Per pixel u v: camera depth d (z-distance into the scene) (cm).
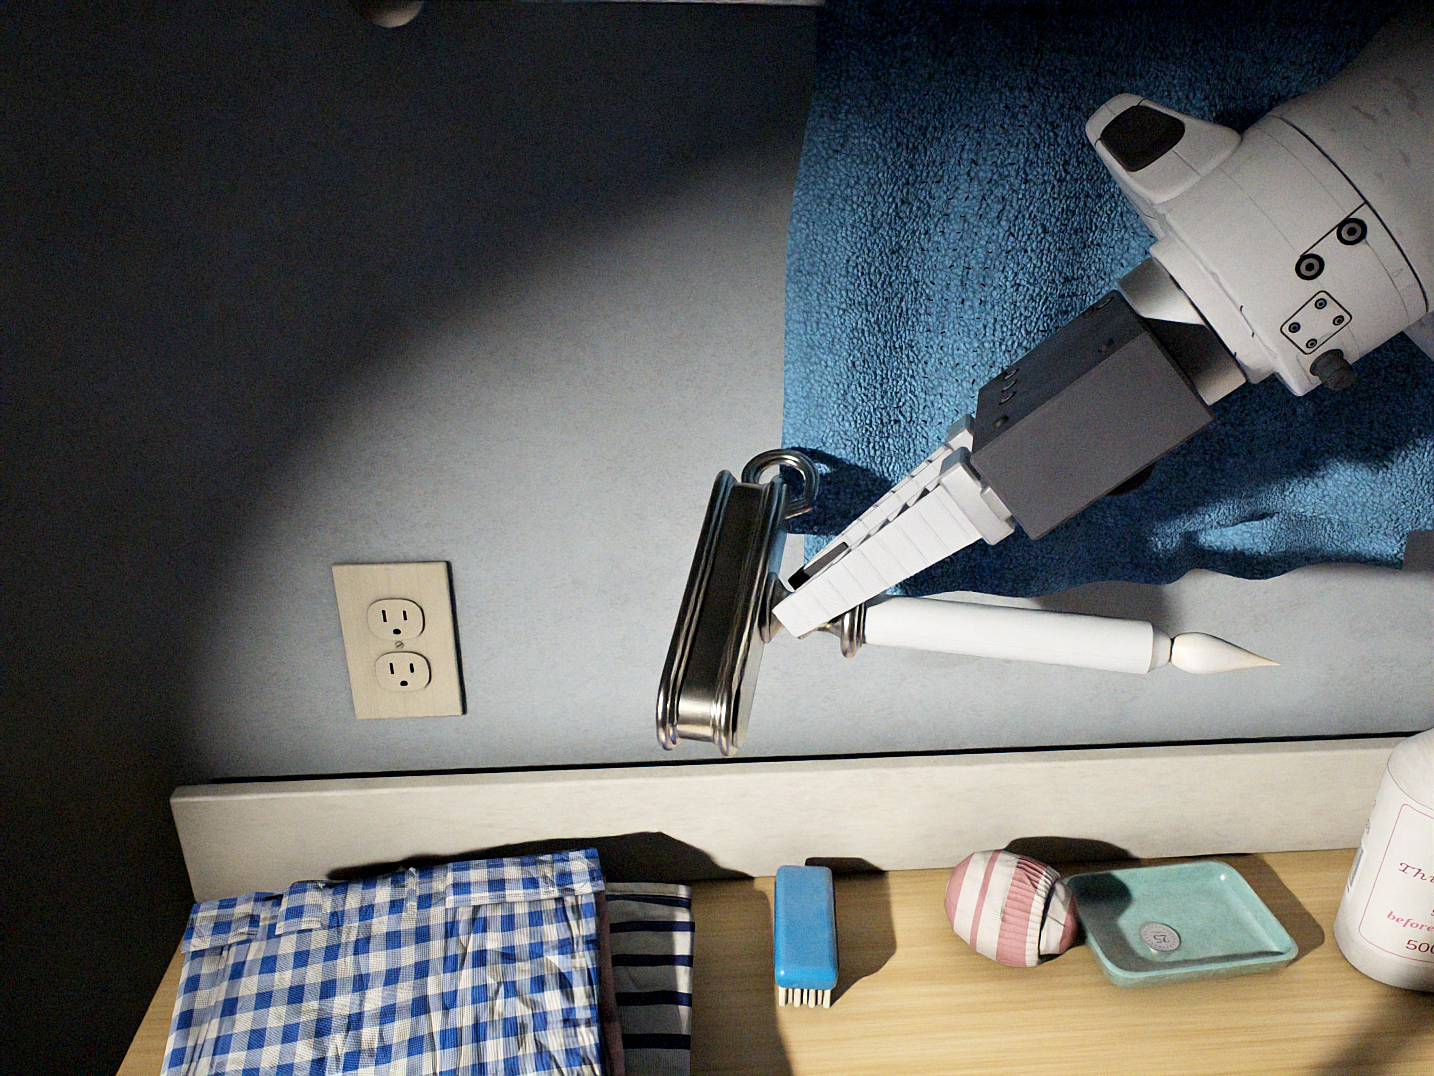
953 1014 66.9
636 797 73.2
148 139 56.9
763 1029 65.7
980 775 74.8
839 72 47.7
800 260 51.4
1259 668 77.5
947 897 71.1
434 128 57.8
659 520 68.7
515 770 76.1
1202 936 72.3
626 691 74.0
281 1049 54.8
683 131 58.9
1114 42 48.0
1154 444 36.2
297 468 65.3
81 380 62.0
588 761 76.2
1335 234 34.4
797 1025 66.0
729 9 56.5
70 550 66.4
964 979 69.3
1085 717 78.1
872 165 49.1
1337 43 48.9
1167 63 48.7
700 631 45.3
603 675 73.3
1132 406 36.0
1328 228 34.4
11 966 79.9
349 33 55.6
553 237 60.7
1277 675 77.9
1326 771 77.2
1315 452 59.0
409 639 70.4
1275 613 75.6
